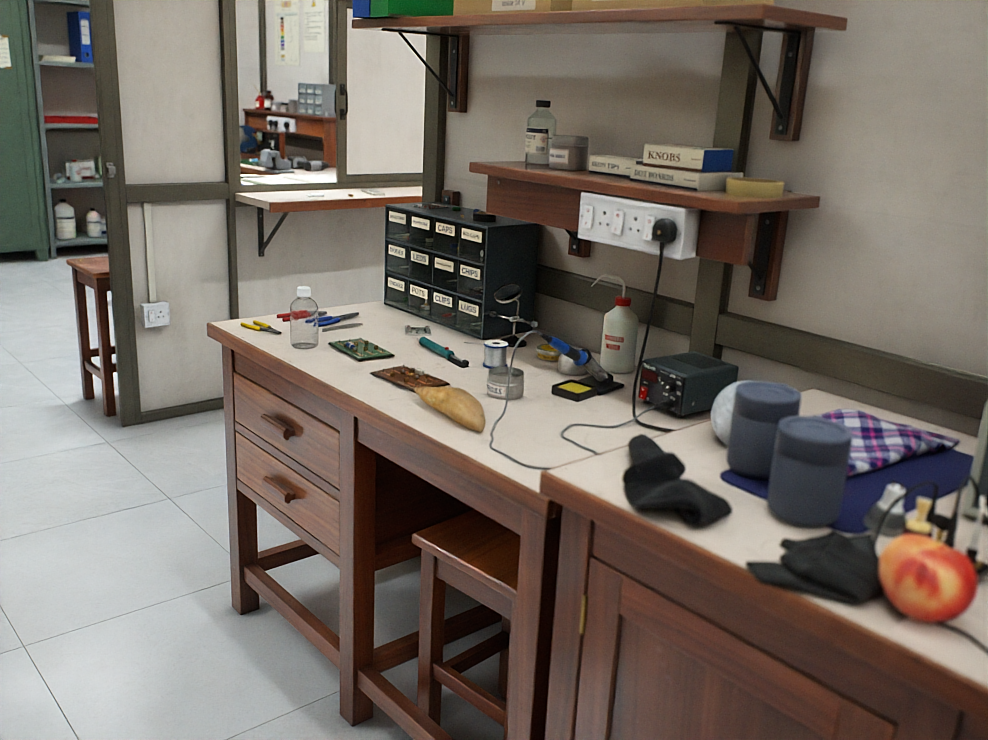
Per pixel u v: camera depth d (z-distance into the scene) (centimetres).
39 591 247.2
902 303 159.0
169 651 224.5
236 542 235.3
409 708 186.2
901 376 158.5
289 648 228.1
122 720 200.0
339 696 211.3
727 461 130.7
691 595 114.4
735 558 106.4
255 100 659.9
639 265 202.9
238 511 232.2
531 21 178.3
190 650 225.3
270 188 377.3
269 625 237.2
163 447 345.6
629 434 163.1
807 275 172.0
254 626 236.5
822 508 112.6
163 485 314.0
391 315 237.5
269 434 210.8
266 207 349.4
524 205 194.7
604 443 158.3
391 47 398.5
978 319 149.7
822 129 165.2
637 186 164.9
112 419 370.5
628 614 123.1
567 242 218.9
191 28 343.0
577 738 135.3
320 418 191.7
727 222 156.6
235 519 233.4
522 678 151.1
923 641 91.7
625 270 206.3
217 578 258.0
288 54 645.9
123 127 336.3
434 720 194.6
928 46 149.1
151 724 199.2
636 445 132.8
